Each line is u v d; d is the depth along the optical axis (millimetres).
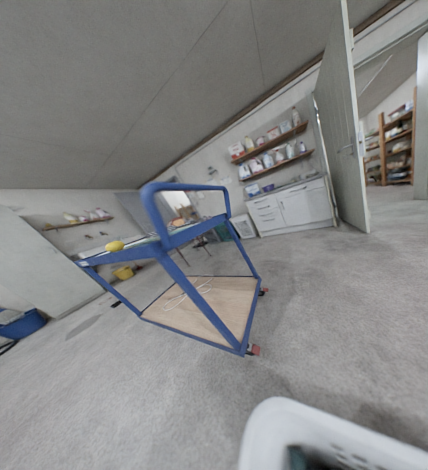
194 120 1559
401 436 307
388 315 546
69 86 883
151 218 263
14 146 1169
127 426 470
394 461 204
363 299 643
